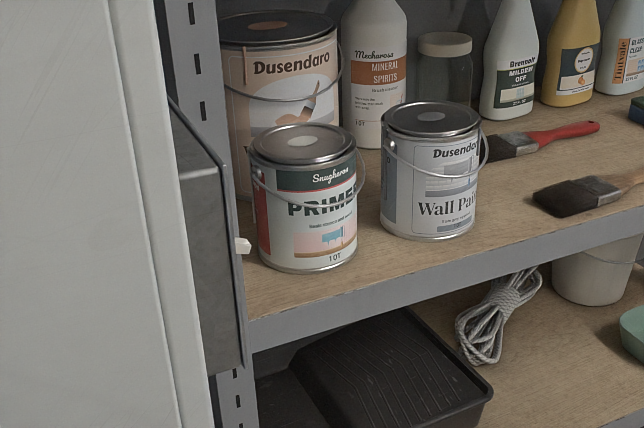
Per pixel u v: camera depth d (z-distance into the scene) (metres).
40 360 0.238
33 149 0.207
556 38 1.098
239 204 0.887
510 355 1.167
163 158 0.232
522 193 0.887
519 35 1.046
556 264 1.286
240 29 0.854
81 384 0.248
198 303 0.343
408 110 0.799
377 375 1.078
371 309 0.737
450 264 0.757
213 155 0.327
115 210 0.226
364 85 0.974
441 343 1.100
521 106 1.103
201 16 0.532
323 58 0.834
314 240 0.725
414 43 1.107
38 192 0.213
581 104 1.153
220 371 0.367
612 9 1.145
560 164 0.957
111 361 0.250
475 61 1.170
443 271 0.757
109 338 0.245
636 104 1.068
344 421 1.020
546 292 1.318
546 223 0.820
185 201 0.317
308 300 0.702
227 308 0.351
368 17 0.936
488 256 0.776
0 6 0.188
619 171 0.932
